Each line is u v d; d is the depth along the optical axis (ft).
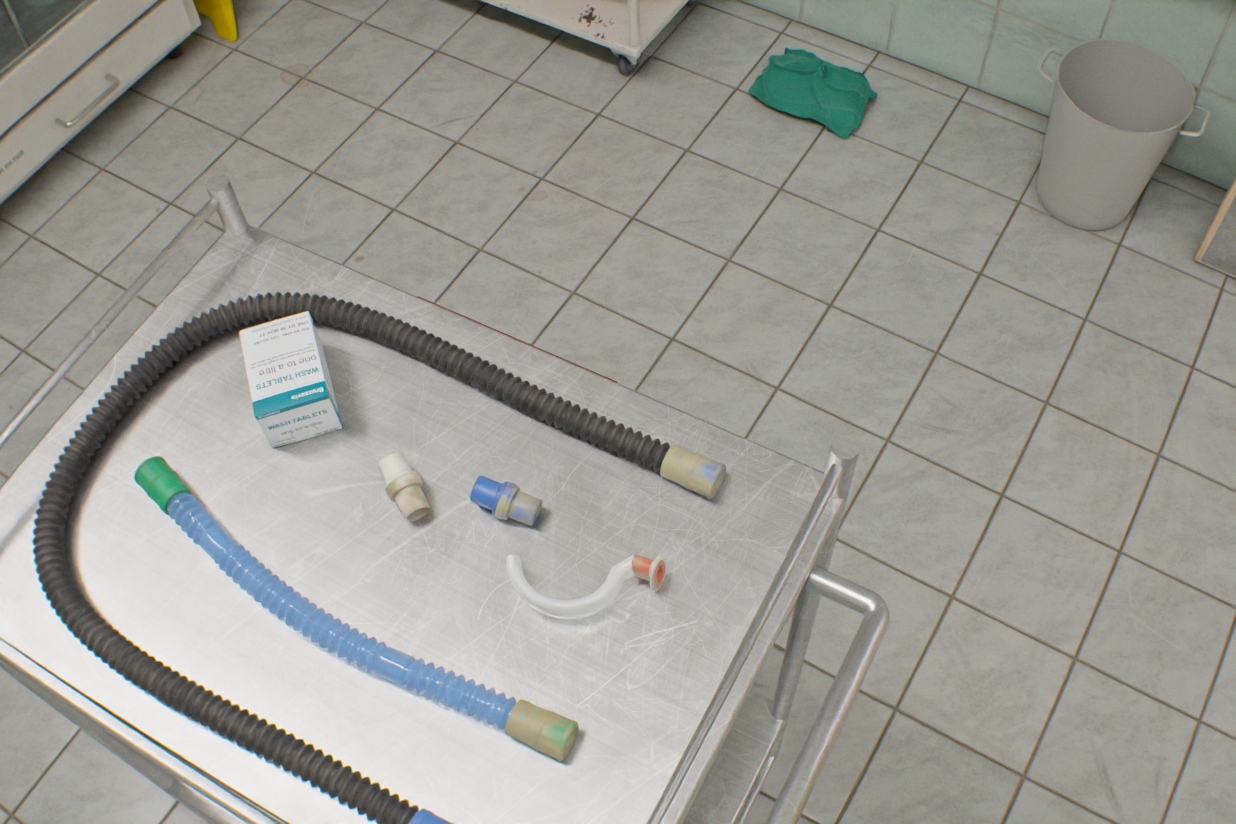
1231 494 6.064
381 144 7.596
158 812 5.307
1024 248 6.998
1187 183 7.268
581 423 3.066
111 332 6.833
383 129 7.671
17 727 5.532
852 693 2.838
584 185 7.347
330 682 2.771
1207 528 5.962
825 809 5.264
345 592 2.896
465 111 7.738
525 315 6.811
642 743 2.677
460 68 7.970
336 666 2.792
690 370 6.576
